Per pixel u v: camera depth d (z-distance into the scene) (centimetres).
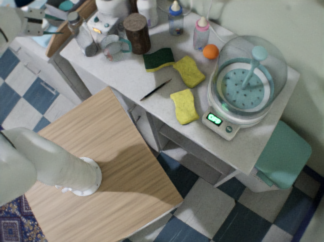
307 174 163.7
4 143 47.3
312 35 74.2
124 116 87.9
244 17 89.6
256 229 155.5
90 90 134.2
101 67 97.3
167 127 131.0
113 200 79.5
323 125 110.3
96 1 93.3
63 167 54.9
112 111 88.7
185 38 99.1
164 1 106.1
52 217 78.5
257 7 81.0
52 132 87.7
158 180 80.7
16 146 53.5
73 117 88.9
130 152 84.0
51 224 77.7
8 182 40.1
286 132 121.3
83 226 77.3
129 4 106.8
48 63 101.6
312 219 143.1
